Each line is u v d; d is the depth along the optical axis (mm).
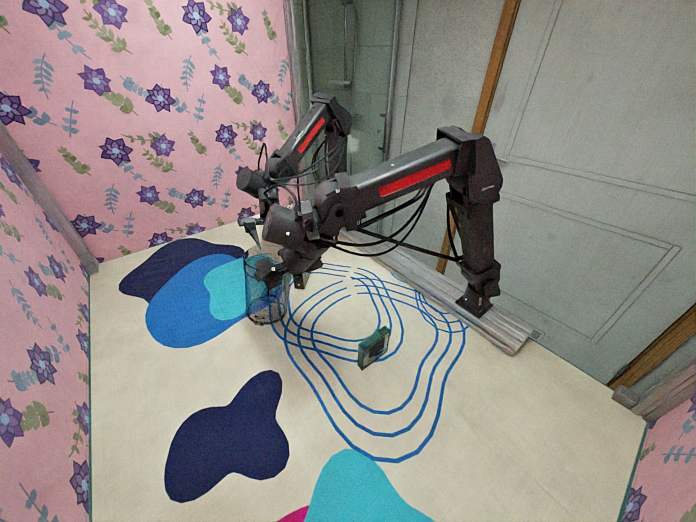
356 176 428
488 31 1171
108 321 708
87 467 451
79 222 832
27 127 683
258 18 879
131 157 838
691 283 986
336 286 818
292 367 601
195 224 1054
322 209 403
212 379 579
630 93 929
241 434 494
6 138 652
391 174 403
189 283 829
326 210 406
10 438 337
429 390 559
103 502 418
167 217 980
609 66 943
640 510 379
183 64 815
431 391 558
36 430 382
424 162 404
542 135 1162
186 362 612
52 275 631
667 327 1083
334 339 662
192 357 622
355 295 786
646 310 1113
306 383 572
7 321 423
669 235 983
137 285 822
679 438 405
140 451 472
